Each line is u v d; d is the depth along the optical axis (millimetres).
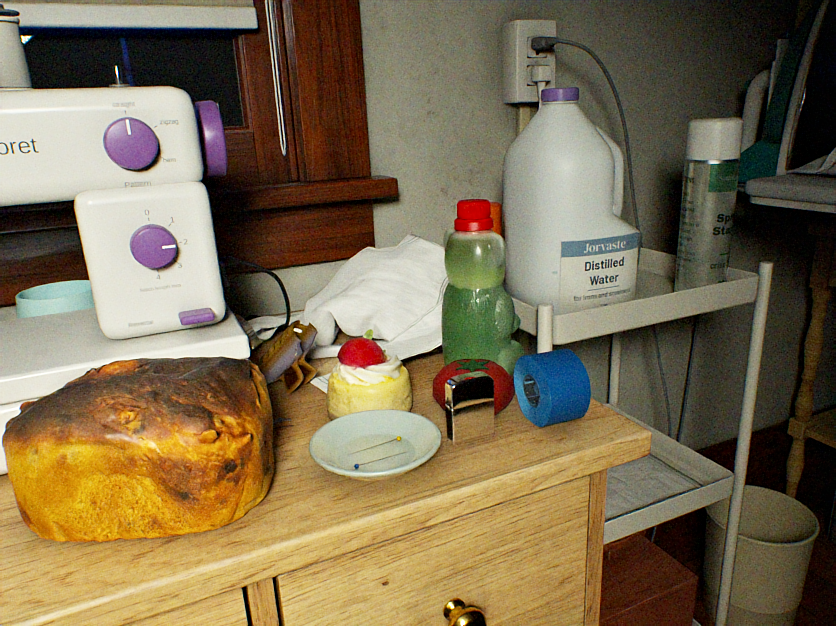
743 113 1125
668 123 1148
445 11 923
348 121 888
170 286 545
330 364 705
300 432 556
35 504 409
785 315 1431
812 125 1011
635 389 1294
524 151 761
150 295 540
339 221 922
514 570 545
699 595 1375
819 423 1457
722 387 1406
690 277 873
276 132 899
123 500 410
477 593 534
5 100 470
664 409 1346
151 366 458
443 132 971
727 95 1188
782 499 1309
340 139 890
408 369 682
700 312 834
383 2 883
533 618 571
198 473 403
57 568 398
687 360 1336
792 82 1056
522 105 1003
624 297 791
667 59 1110
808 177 944
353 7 850
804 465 1587
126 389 421
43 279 784
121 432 396
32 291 707
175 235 536
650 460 1070
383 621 499
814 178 929
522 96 966
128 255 525
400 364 577
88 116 492
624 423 545
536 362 530
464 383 505
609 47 1054
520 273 809
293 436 550
